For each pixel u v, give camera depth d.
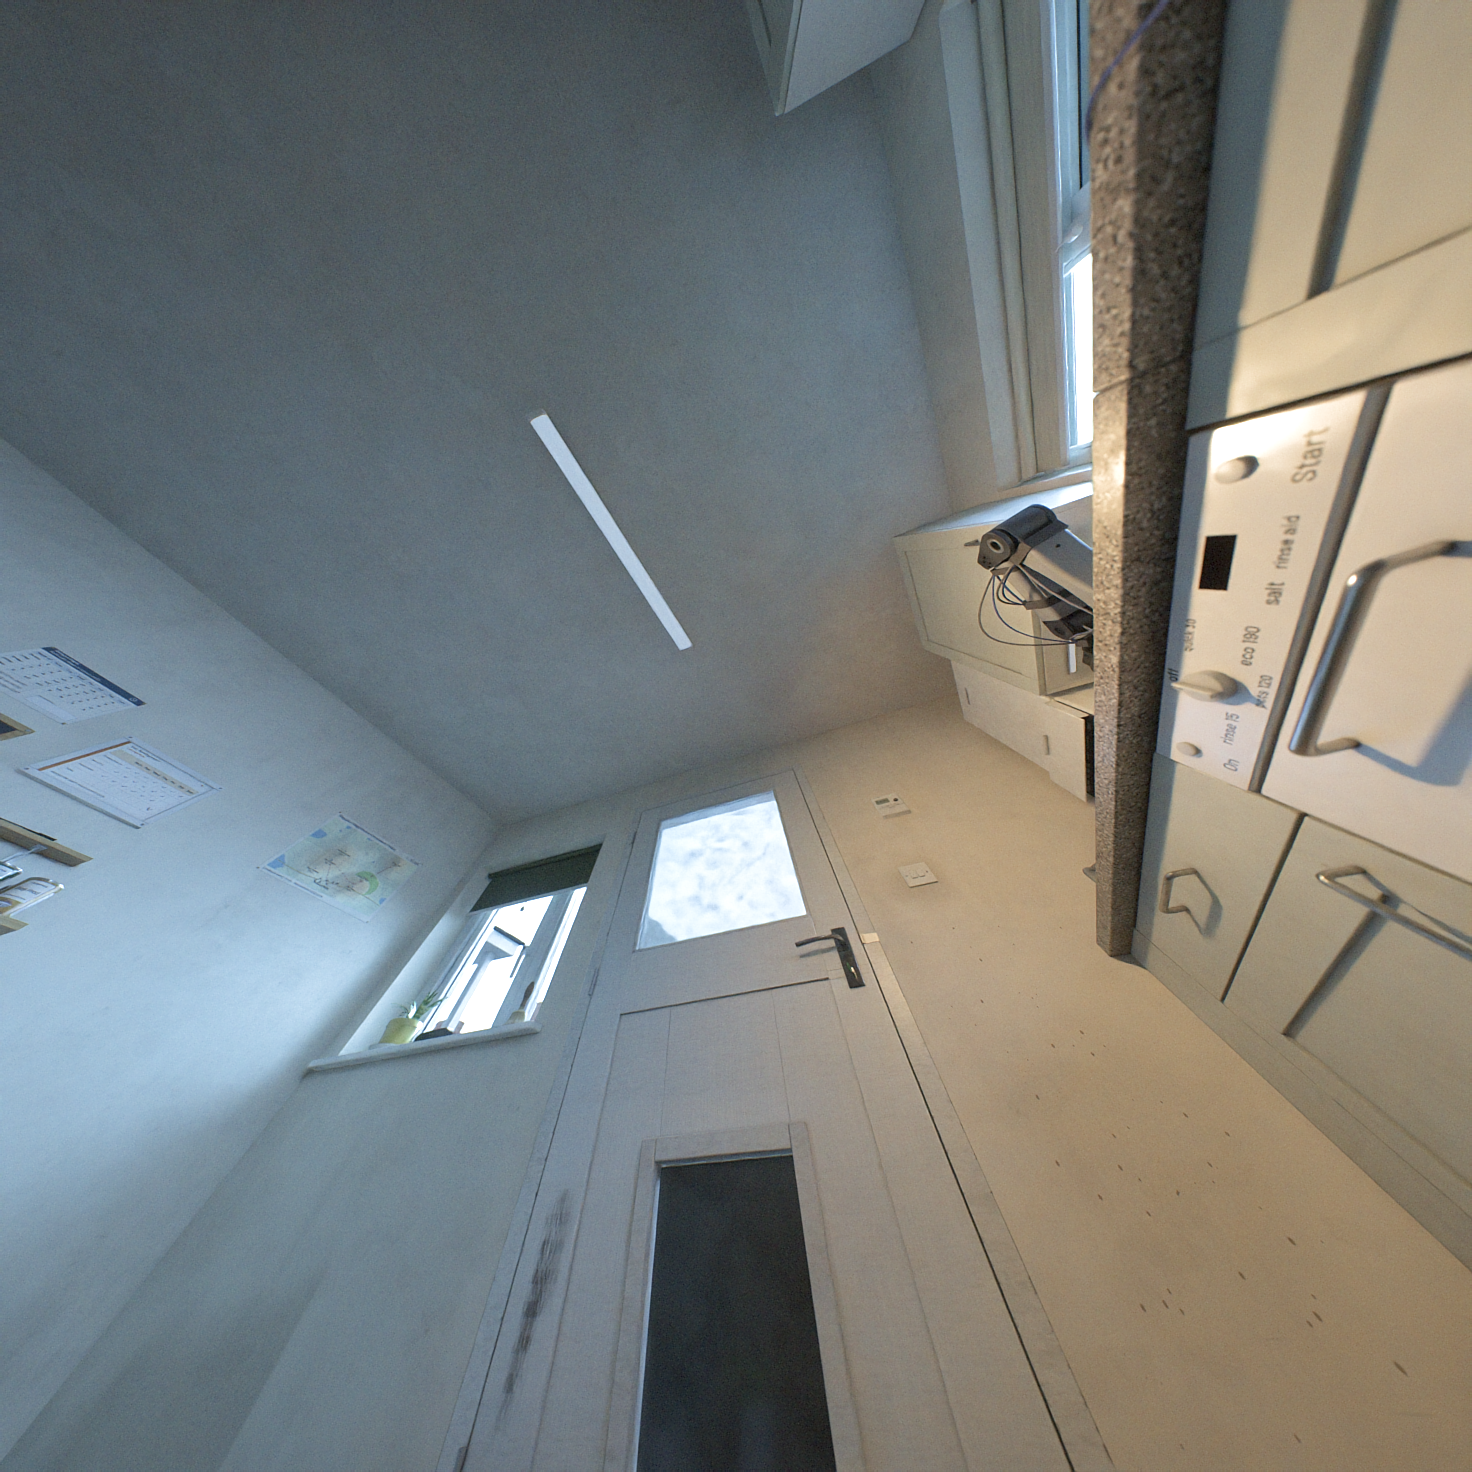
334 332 1.280
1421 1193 0.479
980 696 1.524
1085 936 0.909
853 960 1.039
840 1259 0.639
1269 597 0.327
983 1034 0.818
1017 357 1.112
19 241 1.161
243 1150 1.165
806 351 1.323
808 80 0.895
